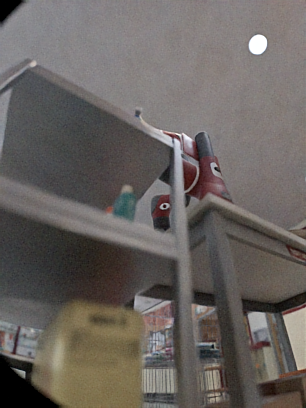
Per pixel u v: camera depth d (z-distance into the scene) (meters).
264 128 3.036
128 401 0.233
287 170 3.657
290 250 0.754
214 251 0.512
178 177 0.539
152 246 0.367
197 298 1.028
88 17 1.934
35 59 2.139
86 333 0.258
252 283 1.040
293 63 2.413
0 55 2.024
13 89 0.458
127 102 2.622
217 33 2.156
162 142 0.605
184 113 2.788
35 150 0.585
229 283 0.454
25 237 0.305
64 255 0.348
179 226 0.435
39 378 0.280
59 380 0.209
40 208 0.286
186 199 1.050
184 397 0.249
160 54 2.267
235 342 0.371
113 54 2.219
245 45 2.255
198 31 2.131
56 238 0.311
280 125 3.018
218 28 2.121
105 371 0.242
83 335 0.254
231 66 2.412
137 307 8.393
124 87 2.488
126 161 0.642
